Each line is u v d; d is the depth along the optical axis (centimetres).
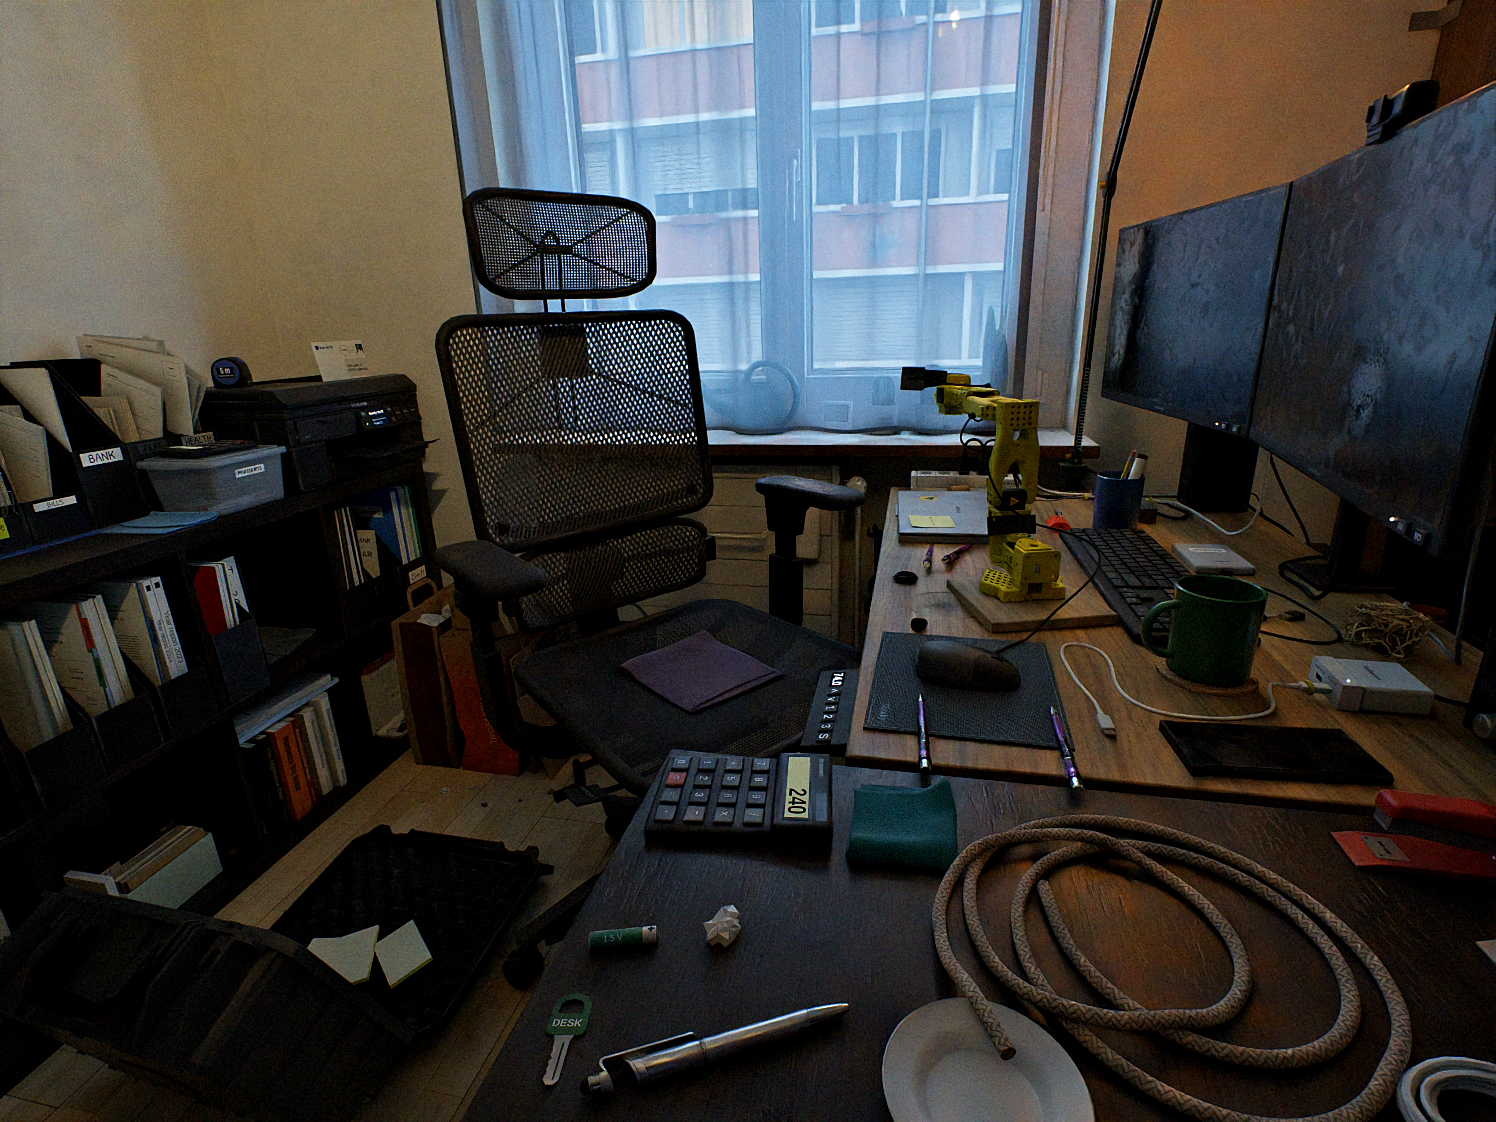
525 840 168.1
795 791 58.9
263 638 182.0
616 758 98.4
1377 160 67.5
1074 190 166.2
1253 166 148.0
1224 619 72.8
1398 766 62.5
